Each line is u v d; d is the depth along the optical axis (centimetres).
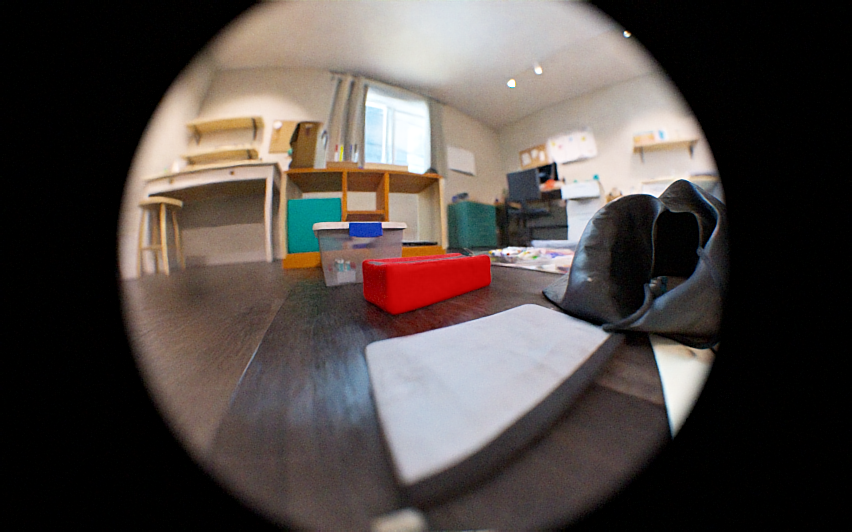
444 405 6.5
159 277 35.3
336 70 146.1
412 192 119.2
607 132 141.4
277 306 21.7
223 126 91.0
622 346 8.5
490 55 132.0
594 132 157.5
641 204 10.6
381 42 116.0
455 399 6.7
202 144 85.3
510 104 222.0
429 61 150.3
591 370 6.7
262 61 90.1
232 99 91.1
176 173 51.4
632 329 8.4
